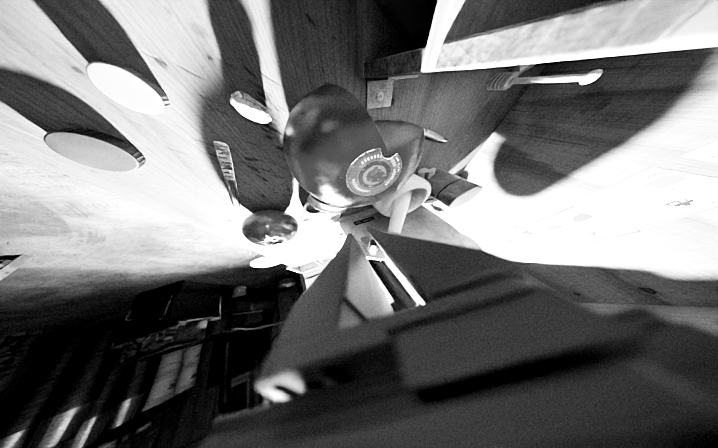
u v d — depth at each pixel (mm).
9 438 1277
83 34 86
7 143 108
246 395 2485
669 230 188
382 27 117
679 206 176
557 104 215
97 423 1618
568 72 197
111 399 1753
